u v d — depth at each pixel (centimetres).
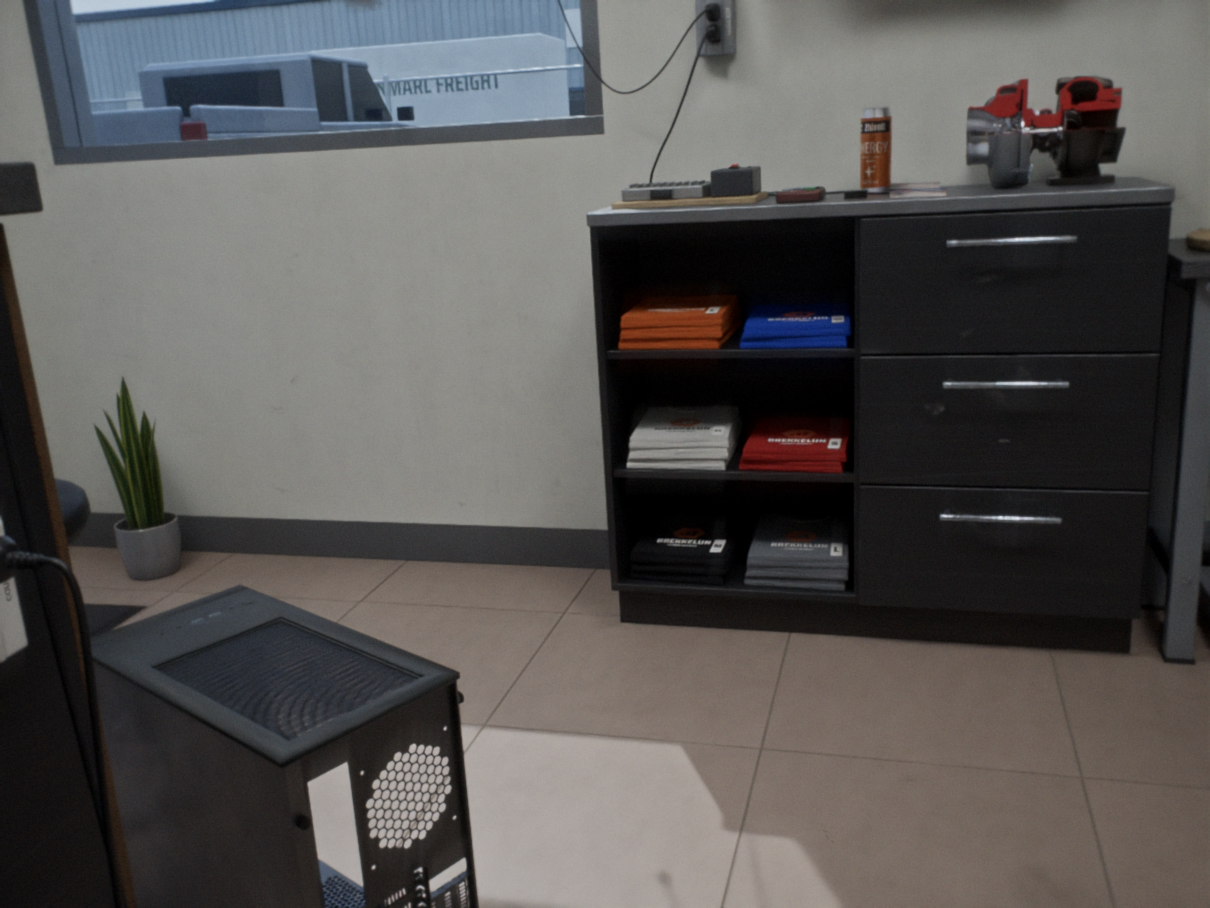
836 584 223.5
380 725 110.6
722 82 233.4
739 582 230.4
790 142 233.2
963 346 200.9
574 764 187.1
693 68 219.6
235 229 271.5
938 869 156.0
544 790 180.2
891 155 215.3
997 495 206.6
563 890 156.1
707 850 162.8
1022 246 193.9
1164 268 189.2
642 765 185.6
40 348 295.5
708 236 241.0
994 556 209.8
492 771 186.5
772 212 202.8
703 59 233.2
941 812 168.6
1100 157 203.5
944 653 218.1
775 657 220.5
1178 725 188.6
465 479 274.1
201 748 112.8
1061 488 204.5
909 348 203.4
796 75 229.4
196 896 122.8
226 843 114.2
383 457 278.3
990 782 175.4
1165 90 213.5
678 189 215.9
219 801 112.9
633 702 206.3
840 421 237.3
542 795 178.8
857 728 193.0
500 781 183.4
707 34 219.5
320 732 106.0
